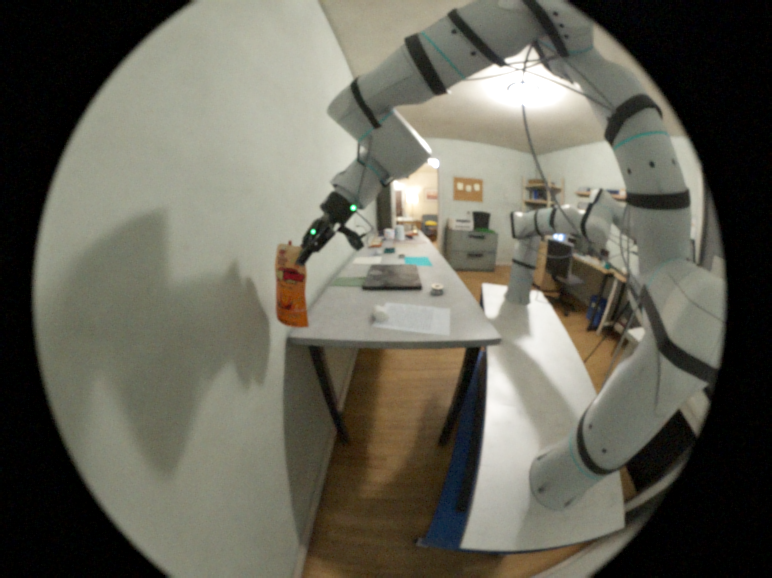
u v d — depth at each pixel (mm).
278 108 410
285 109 446
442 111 1872
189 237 245
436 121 2220
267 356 493
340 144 1077
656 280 83
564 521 106
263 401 447
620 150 83
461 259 3386
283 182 538
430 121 2241
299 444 596
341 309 746
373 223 2805
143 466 85
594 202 362
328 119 821
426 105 1754
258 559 173
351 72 1085
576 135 1334
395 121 276
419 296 819
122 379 107
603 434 116
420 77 175
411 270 1070
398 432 1002
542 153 2517
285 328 600
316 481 660
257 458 364
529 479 218
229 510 203
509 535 134
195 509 130
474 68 144
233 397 341
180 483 134
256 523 253
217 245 318
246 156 350
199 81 132
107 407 69
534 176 2943
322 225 406
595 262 1476
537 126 1596
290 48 322
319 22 378
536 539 104
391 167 344
